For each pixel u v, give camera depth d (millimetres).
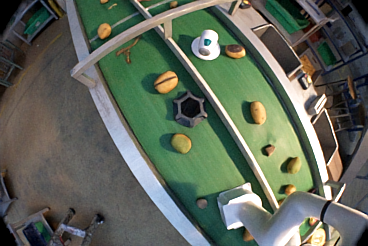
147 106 491
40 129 1198
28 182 1095
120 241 1159
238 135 446
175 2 514
